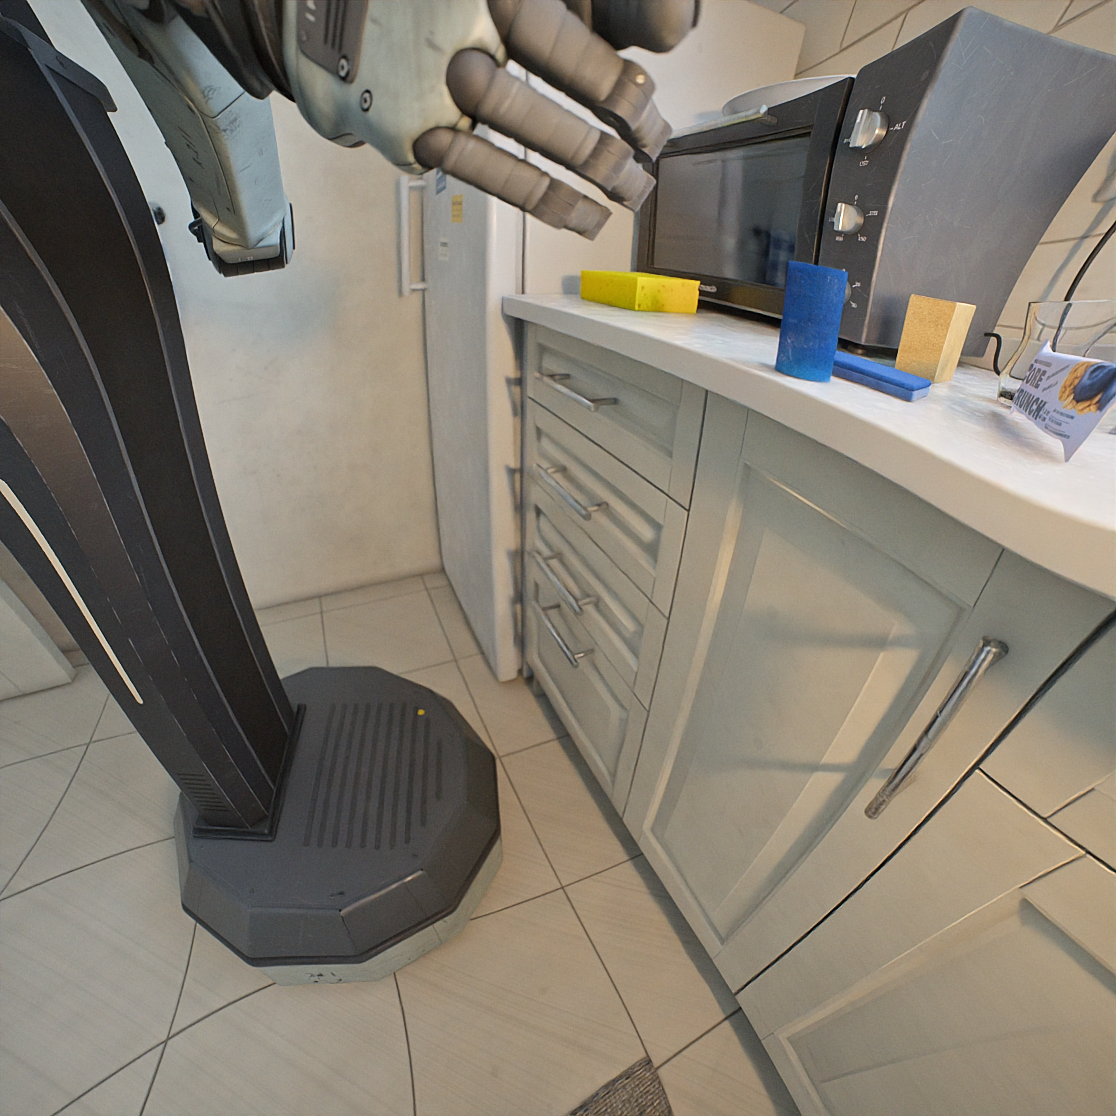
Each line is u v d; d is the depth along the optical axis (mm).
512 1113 562
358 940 573
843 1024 416
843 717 378
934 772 297
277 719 751
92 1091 587
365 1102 567
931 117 366
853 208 419
